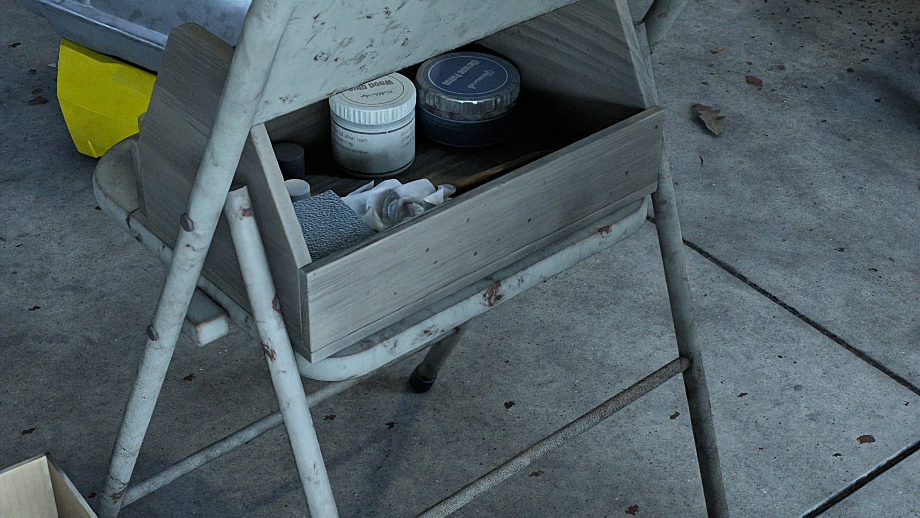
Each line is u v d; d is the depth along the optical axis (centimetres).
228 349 169.4
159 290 178.4
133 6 181.1
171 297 98.4
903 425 161.1
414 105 113.0
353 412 160.9
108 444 155.9
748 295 180.1
